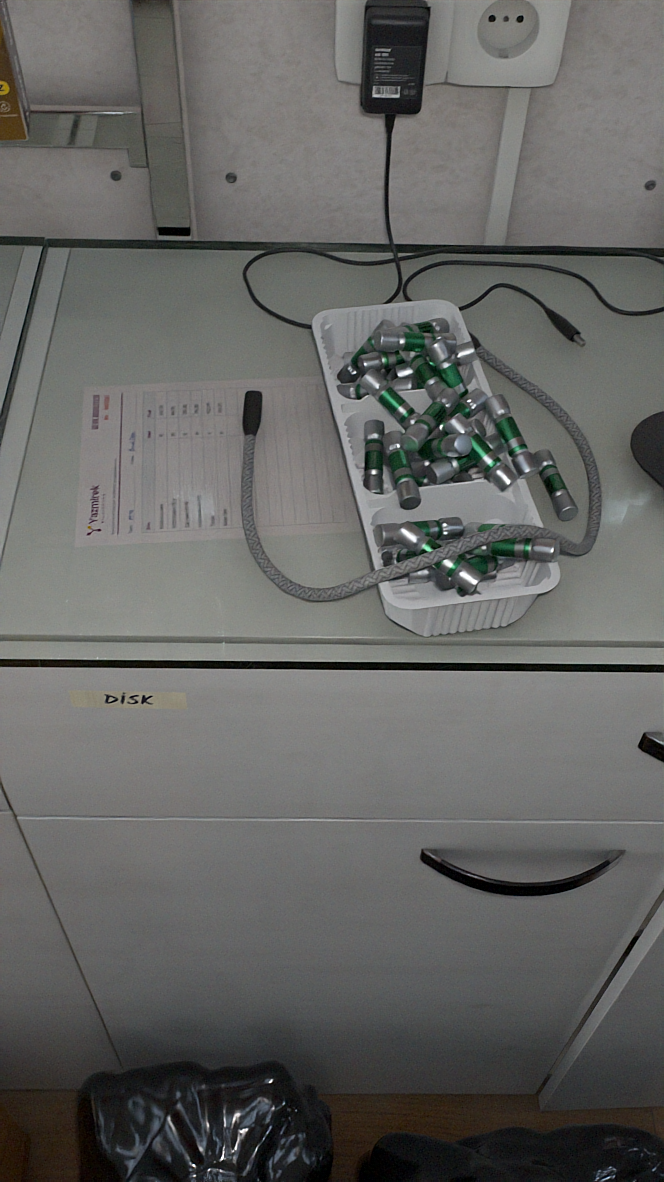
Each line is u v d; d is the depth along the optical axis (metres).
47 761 0.752
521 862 0.878
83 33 0.803
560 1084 1.305
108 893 0.922
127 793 0.787
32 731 0.721
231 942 1.008
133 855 0.866
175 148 0.841
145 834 0.838
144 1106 1.108
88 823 0.823
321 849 0.859
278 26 0.800
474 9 0.750
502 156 0.867
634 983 1.038
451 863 0.879
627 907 0.948
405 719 0.711
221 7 0.789
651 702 0.696
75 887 0.913
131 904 0.940
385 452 0.692
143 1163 1.090
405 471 0.674
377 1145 1.167
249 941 1.006
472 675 0.672
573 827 0.830
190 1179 1.082
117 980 1.085
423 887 0.915
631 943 1.472
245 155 0.878
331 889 0.917
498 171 0.877
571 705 0.699
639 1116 1.436
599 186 0.900
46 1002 1.147
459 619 0.651
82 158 0.880
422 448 0.689
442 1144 1.131
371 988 1.104
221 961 1.045
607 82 0.833
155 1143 1.094
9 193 0.904
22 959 1.051
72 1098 1.434
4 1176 1.260
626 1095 1.358
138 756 0.747
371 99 0.765
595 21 0.798
